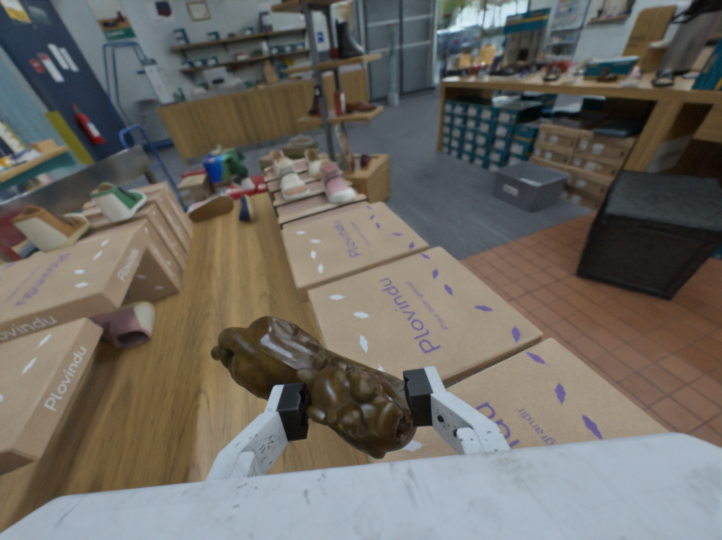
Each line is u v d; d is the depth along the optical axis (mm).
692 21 1543
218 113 4478
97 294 371
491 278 1653
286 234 472
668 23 1620
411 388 110
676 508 57
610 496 61
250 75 6115
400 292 326
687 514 56
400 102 6861
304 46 5900
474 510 62
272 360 141
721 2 1464
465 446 83
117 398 456
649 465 65
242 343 142
